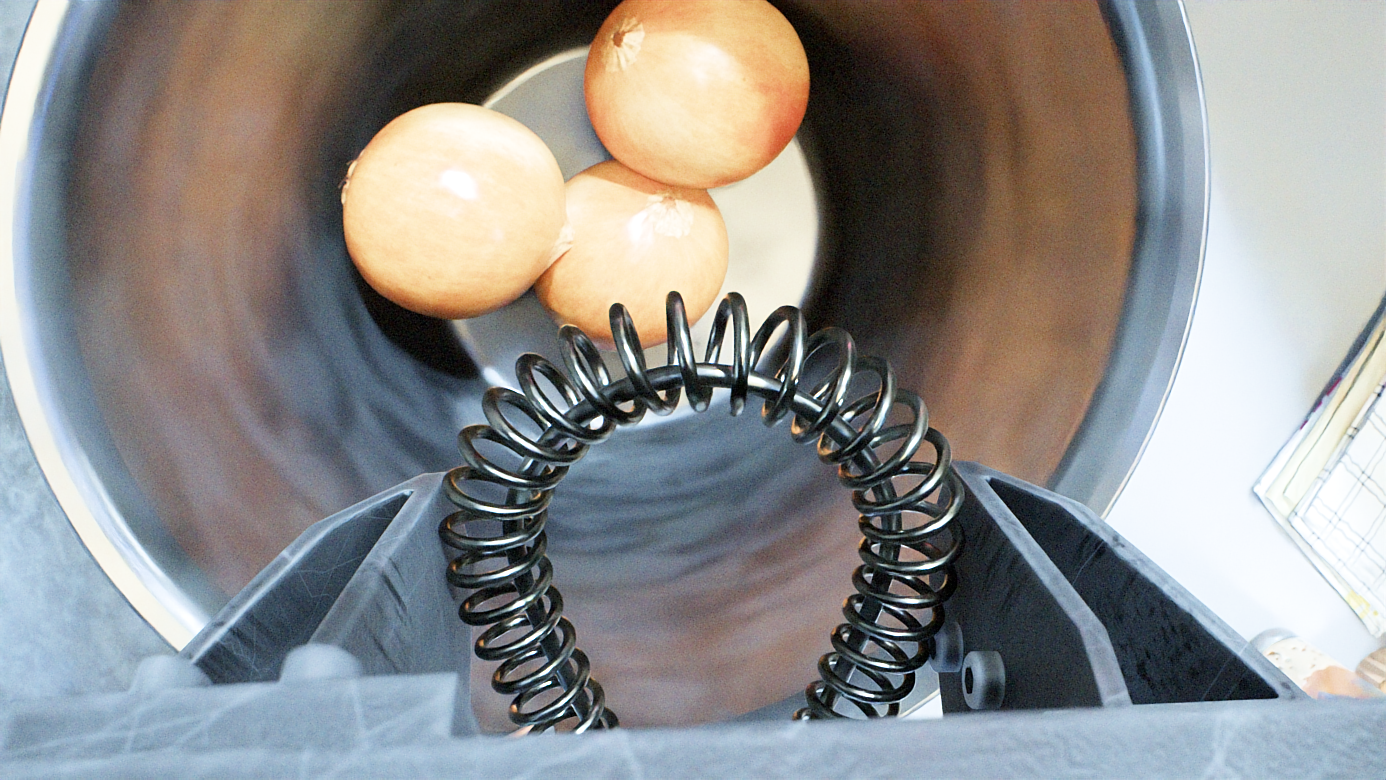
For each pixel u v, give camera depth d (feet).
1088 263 0.788
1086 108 0.710
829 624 0.925
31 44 0.393
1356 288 1.632
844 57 1.012
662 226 1.075
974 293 0.983
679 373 0.244
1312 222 1.546
